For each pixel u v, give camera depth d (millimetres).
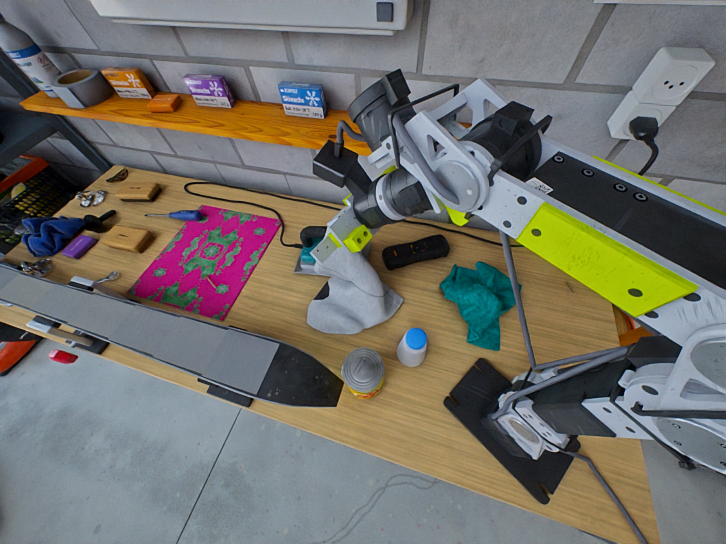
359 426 514
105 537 1092
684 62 368
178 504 1137
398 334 607
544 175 183
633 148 508
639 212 163
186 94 687
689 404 167
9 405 1387
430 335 602
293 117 600
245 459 1210
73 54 689
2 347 1423
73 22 618
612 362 271
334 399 481
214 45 571
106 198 912
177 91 692
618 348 260
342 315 603
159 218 847
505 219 199
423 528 1058
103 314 541
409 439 498
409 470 1159
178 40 585
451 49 463
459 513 1077
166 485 1174
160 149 900
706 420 165
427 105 549
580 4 381
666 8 362
